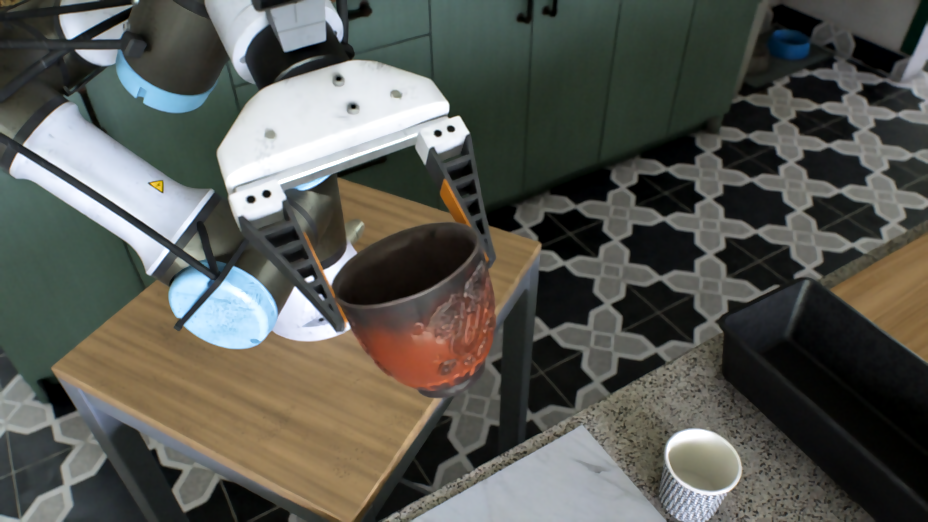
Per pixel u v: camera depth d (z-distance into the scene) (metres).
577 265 2.174
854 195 2.418
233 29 0.364
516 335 0.973
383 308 0.308
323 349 0.764
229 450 0.673
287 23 0.341
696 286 2.101
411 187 2.018
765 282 2.111
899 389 0.664
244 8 0.360
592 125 2.273
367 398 0.716
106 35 0.574
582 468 0.646
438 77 1.844
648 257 2.197
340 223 0.732
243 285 0.571
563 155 2.284
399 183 1.985
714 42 2.353
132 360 0.755
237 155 0.338
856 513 0.613
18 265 1.545
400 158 1.935
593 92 2.186
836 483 0.635
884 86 2.965
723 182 2.481
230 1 0.364
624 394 0.709
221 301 0.577
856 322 0.686
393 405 0.709
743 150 2.626
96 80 1.408
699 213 2.355
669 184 2.475
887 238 2.252
